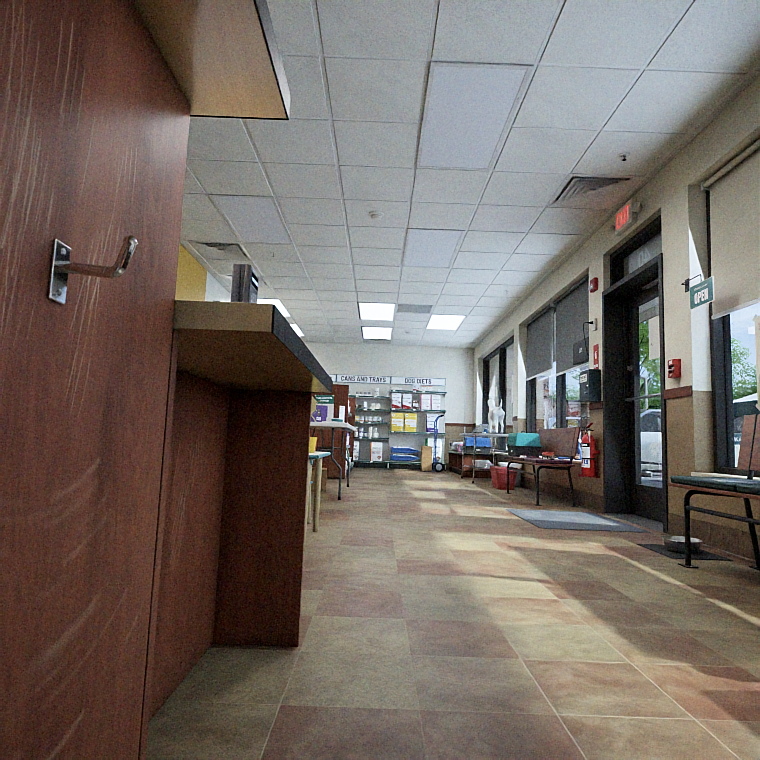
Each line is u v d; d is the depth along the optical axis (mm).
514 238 5676
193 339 792
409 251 6172
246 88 702
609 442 5005
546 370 7226
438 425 11733
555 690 1314
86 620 520
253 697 1222
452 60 3080
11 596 410
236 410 1597
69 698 495
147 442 642
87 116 489
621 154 3978
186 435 1254
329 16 2785
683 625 1842
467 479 8977
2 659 403
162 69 645
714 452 3596
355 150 4067
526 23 2782
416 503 5198
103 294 529
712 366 3652
